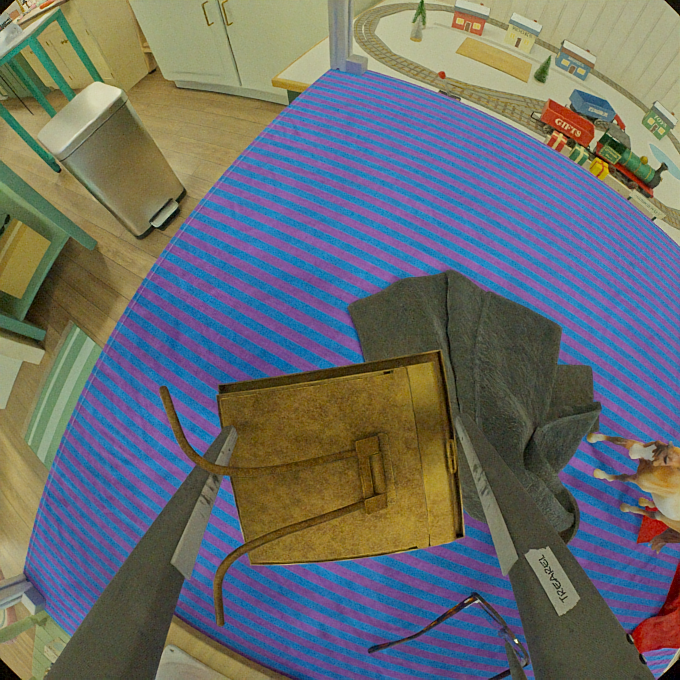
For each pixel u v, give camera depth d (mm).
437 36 732
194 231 361
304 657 242
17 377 1110
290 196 370
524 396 287
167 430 306
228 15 909
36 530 268
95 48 1159
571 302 334
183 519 79
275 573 270
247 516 122
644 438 290
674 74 513
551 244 353
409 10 790
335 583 267
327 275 344
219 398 129
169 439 304
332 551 118
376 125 400
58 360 1126
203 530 85
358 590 265
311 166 381
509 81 673
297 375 141
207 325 332
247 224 361
